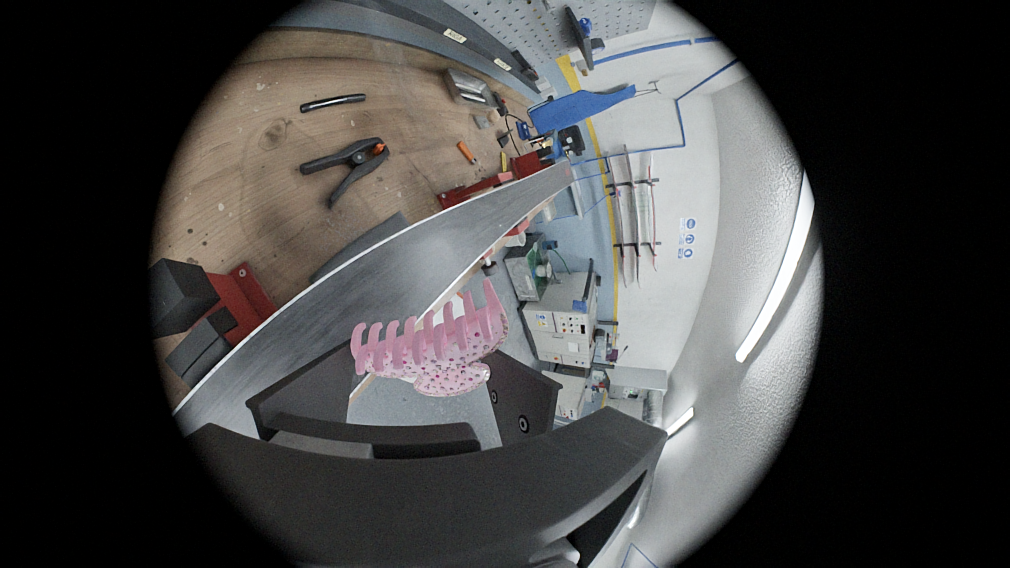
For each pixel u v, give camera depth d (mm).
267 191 143
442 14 125
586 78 569
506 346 2275
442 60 305
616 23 169
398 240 166
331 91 174
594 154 1568
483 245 266
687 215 1299
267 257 156
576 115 940
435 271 201
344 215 247
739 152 492
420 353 75
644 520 992
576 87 677
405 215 339
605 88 691
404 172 328
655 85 535
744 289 739
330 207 219
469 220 244
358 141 223
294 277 190
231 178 95
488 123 532
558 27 222
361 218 271
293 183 173
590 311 1935
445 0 117
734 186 687
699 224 1247
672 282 1787
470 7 145
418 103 327
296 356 92
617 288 2349
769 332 421
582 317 1906
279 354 82
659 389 2308
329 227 229
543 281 2579
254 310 133
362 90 218
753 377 490
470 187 349
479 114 511
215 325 50
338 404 58
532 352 2889
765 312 452
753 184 463
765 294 489
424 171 366
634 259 1983
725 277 1040
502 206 307
